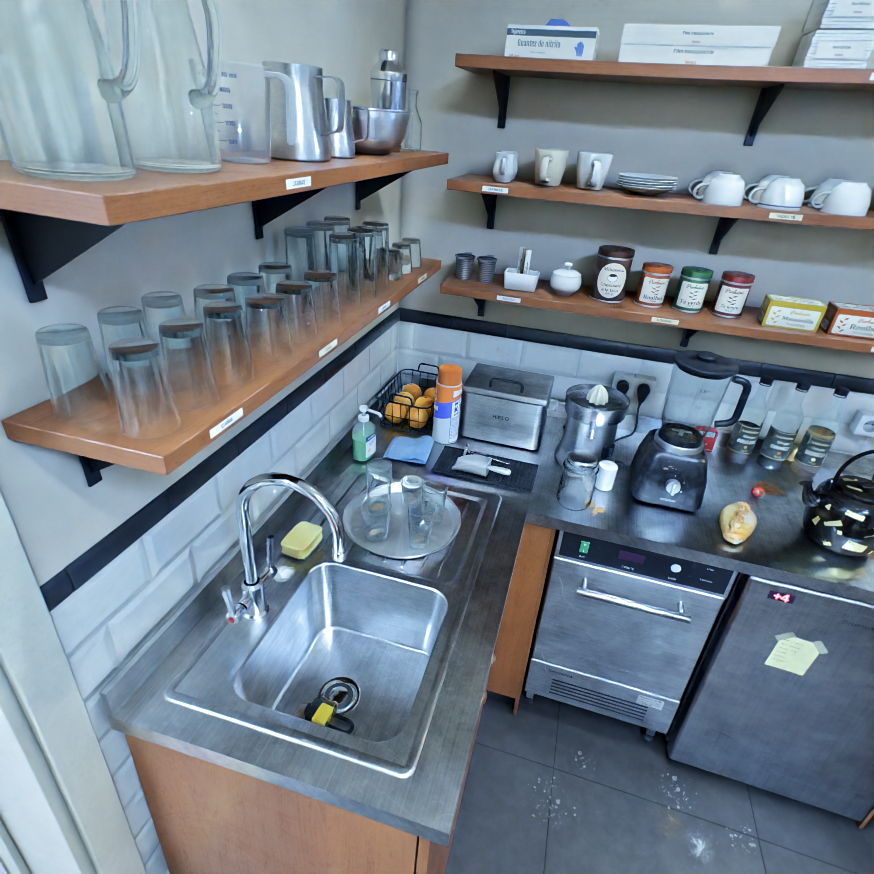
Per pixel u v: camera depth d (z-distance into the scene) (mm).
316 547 1304
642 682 1721
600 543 1517
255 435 1203
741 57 1291
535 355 1923
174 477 987
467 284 1679
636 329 1790
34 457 722
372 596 1276
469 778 1760
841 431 1770
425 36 1578
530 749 1853
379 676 1241
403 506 1471
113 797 991
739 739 1693
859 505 1358
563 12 1471
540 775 1785
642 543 1434
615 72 1306
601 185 1507
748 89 1443
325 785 859
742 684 1592
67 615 825
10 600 716
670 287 1705
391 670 1256
